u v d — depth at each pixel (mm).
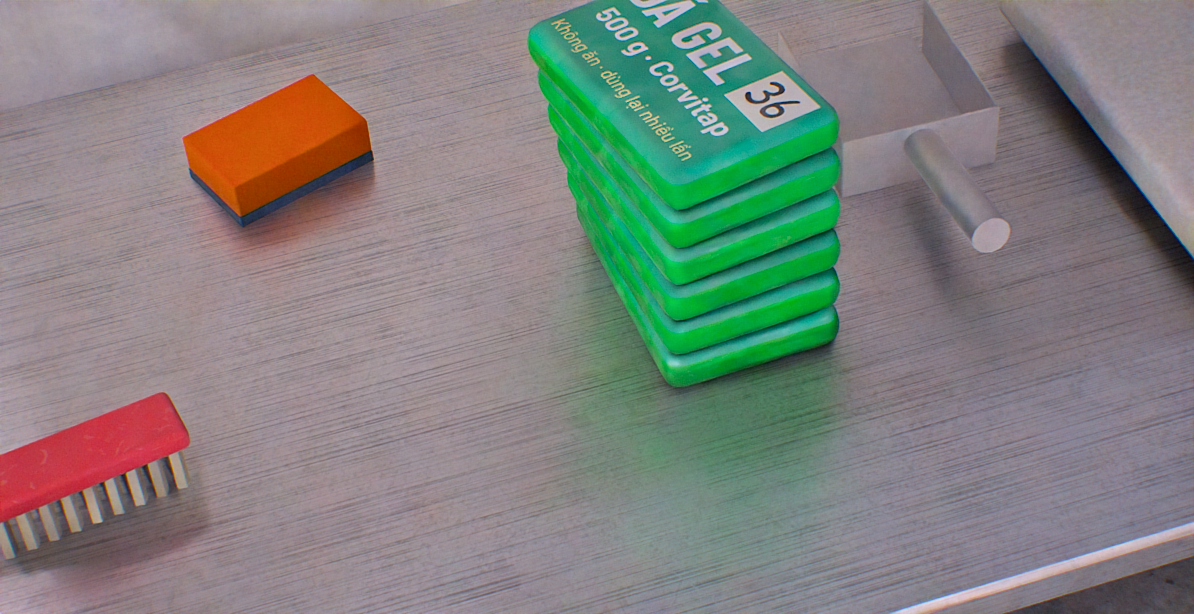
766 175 1186
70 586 1185
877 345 1283
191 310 1338
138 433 1203
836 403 1252
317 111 1417
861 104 1442
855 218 1365
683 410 1254
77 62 1566
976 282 1317
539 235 1369
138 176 1433
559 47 1232
